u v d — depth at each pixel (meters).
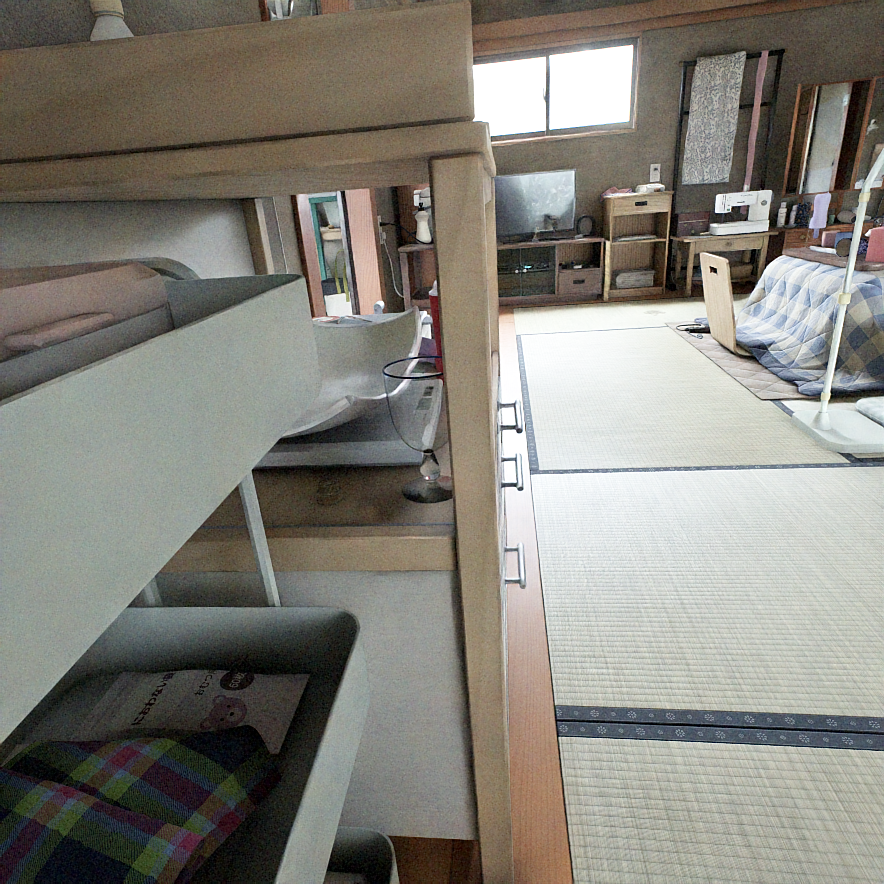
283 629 0.559
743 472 1.726
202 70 0.435
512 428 0.875
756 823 0.802
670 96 4.303
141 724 0.503
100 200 0.758
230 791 0.405
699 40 4.161
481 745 0.656
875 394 2.198
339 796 0.441
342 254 4.962
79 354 0.238
